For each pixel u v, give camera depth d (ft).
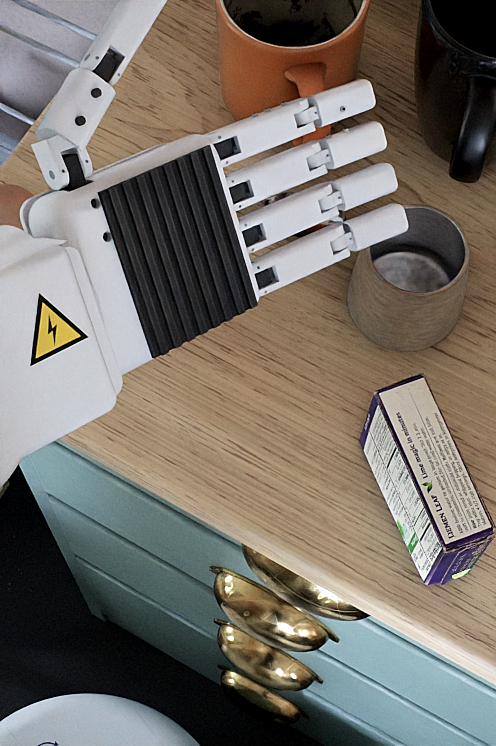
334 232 2.042
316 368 2.435
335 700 3.895
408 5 2.726
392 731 3.842
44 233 1.772
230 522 2.334
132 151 2.596
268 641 3.132
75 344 1.616
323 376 2.430
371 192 2.055
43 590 5.265
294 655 3.624
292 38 2.667
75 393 1.622
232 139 1.967
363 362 2.440
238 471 2.364
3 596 5.254
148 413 2.402
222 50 2.444
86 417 1.636
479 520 2.091
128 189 1.796
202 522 2.871
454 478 2.115
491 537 2.082
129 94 2.643
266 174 1.966
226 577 3.144
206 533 2.964
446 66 2.268
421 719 3.461
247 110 2.535
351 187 2.040
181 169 1.844
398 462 2.159
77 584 4.763
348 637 3.077
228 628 3.723
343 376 2.430
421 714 3.407
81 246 1.773
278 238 1.993
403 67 2.671
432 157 2.596
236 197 1.952
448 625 2.267
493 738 3.197
